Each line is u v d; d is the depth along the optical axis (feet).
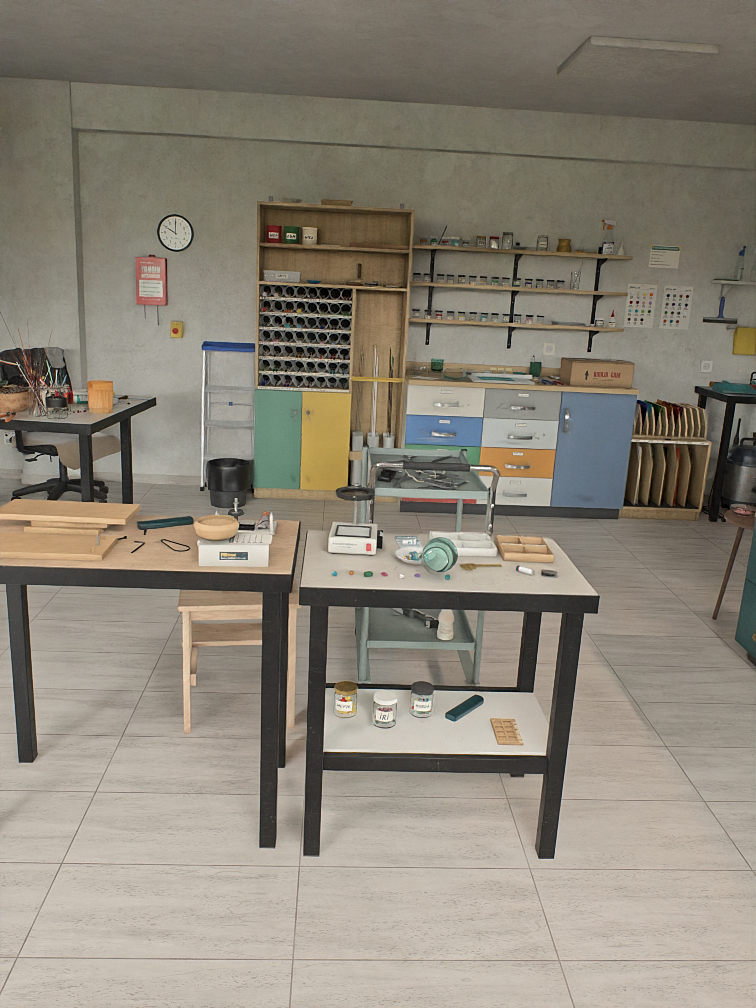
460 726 7.584
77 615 11.942
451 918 6.592
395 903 6.722
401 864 7.178
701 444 18.087
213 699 9.793
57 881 6.769
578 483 17.933
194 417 19.177
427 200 18.177
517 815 7.925
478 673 9.757
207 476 17.656
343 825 7.653
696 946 6.426
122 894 6.666
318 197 18.058
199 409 19.135
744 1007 5.888
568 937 6.456
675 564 15.555
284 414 18.095
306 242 17.516
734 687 10.754
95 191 17.819
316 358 18.085
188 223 17.914
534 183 18.186
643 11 10.943
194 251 18.231
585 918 6.661
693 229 18.592
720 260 18.796
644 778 8.634
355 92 16.616
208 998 5.748
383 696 7.495
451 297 18.739
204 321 18.629
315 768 6.990
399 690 8.195
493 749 7.234
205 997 5.755
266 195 17.999
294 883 6.888
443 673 10.742
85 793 7.922
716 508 18.537
